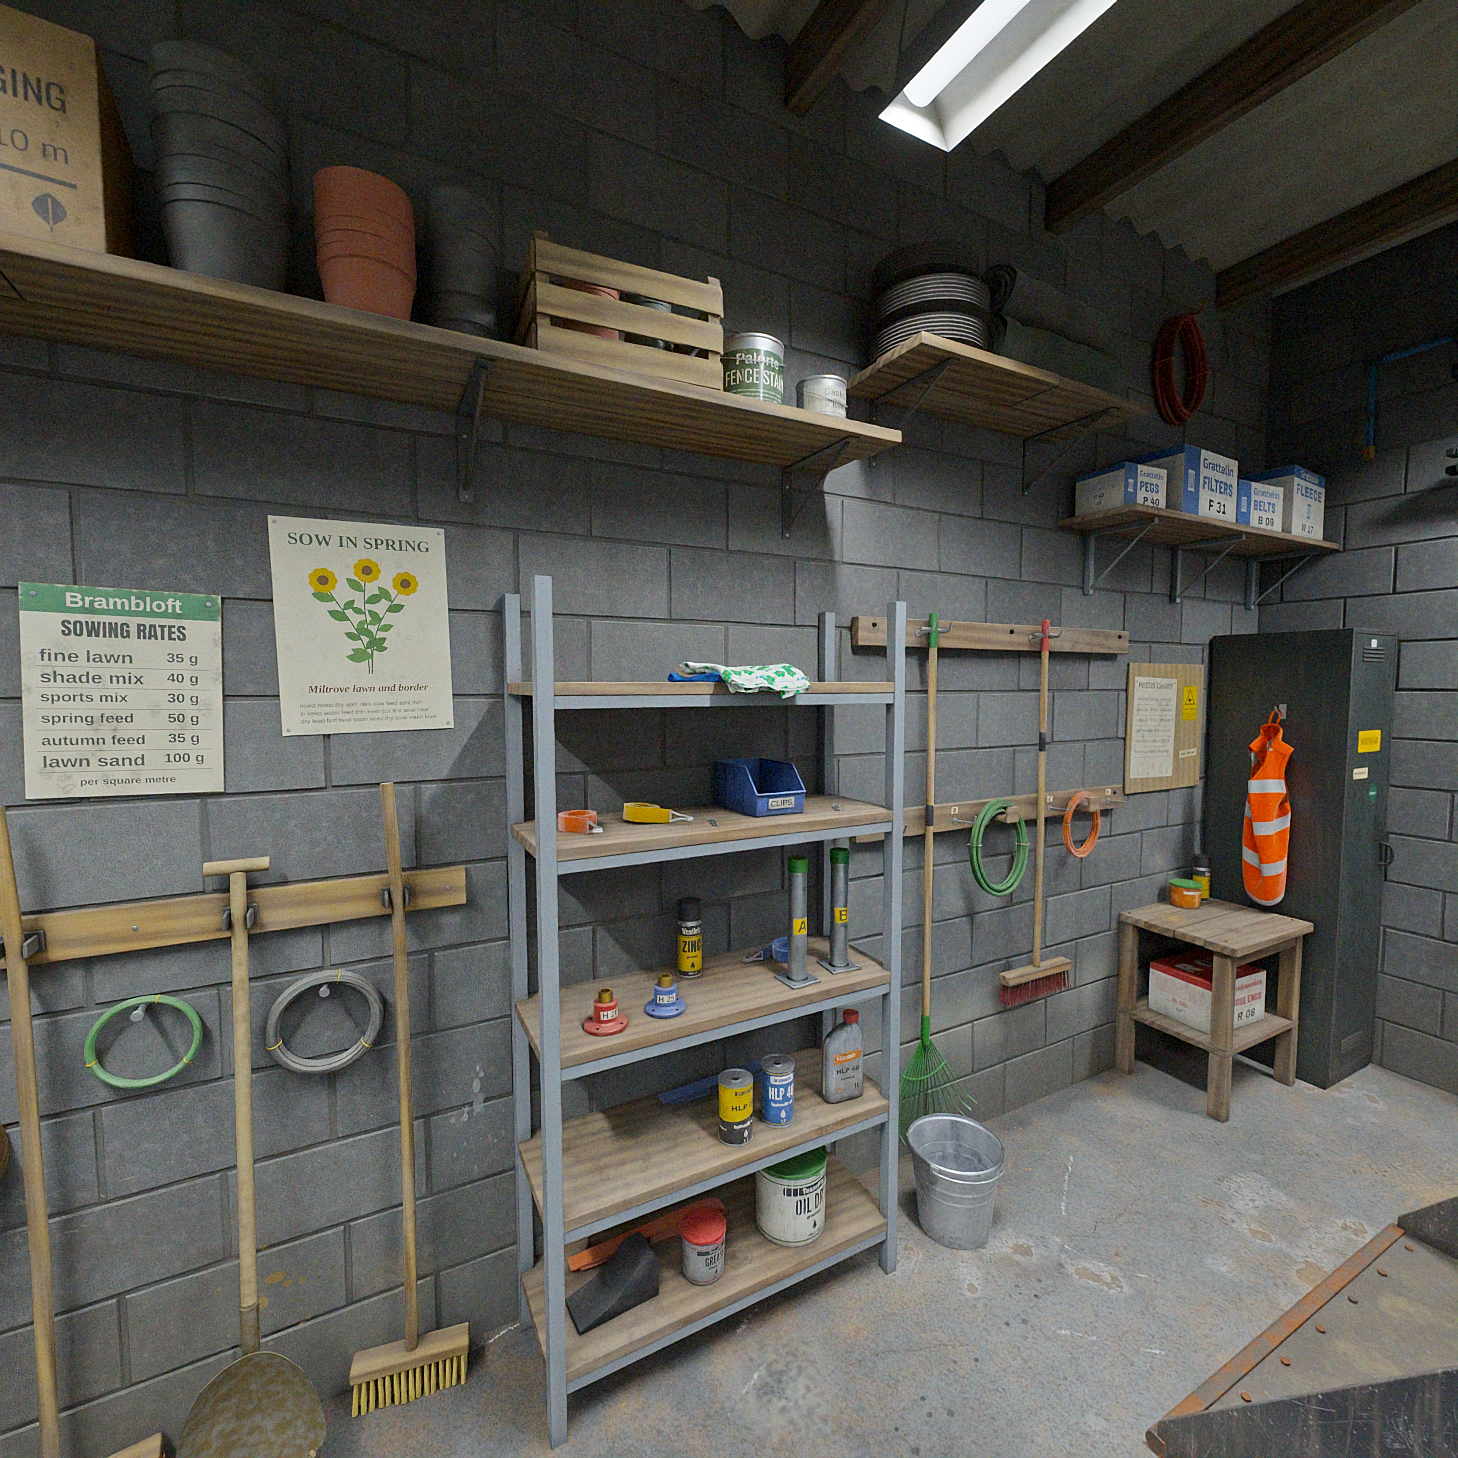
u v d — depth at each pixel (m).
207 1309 1.477
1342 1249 2.019
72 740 1.319
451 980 1.674
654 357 1.484
